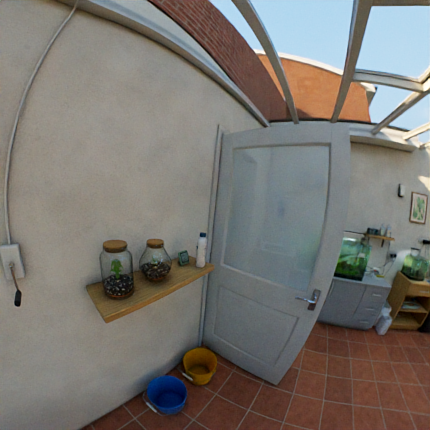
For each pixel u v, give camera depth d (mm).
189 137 841
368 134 1347
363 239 1528
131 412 441
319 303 703
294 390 702
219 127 1053
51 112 269
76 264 428
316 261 741
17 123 181
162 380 700
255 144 948
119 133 507
